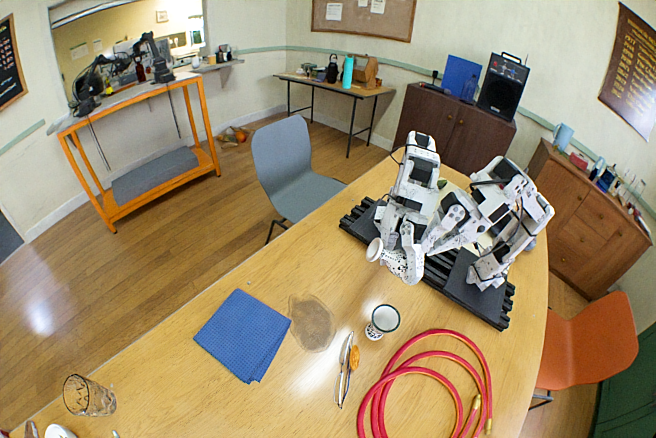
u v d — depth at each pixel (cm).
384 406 29.0
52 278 101.5
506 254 33.2
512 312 40.6
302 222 61.1
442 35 141.8
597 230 82.1
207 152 230.1
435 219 28.3
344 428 27.2
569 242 104.4
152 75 182.7
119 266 121.4
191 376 31.6
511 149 150.5
